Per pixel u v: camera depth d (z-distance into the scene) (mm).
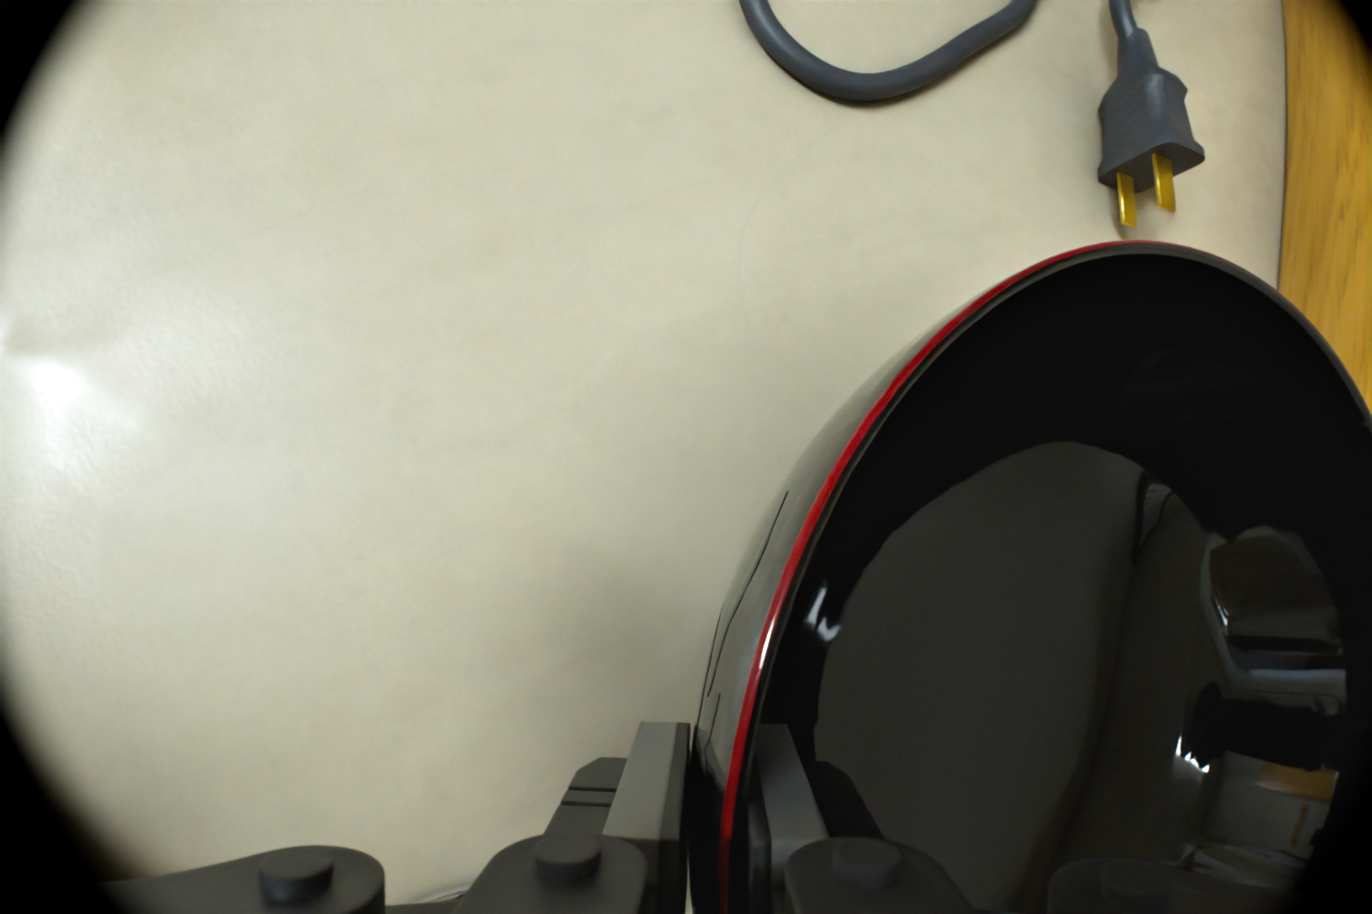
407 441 122
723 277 147
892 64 170
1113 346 116
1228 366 114
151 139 112
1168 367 118
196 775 104
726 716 64
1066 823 136
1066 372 122
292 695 111
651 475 136
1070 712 143
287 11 123
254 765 107
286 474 115
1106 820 135
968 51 172
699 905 65
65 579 100
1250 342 107
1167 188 171
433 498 123
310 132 122
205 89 116
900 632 134
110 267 108
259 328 116
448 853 116
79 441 104
